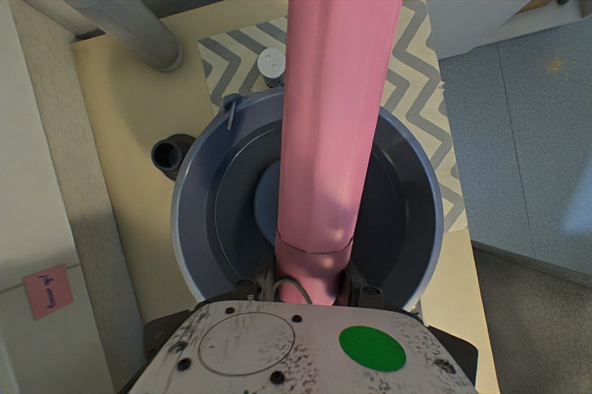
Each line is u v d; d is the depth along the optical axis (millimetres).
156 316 524
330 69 93
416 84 466
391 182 318
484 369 493
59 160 431
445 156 470
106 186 517
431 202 257
